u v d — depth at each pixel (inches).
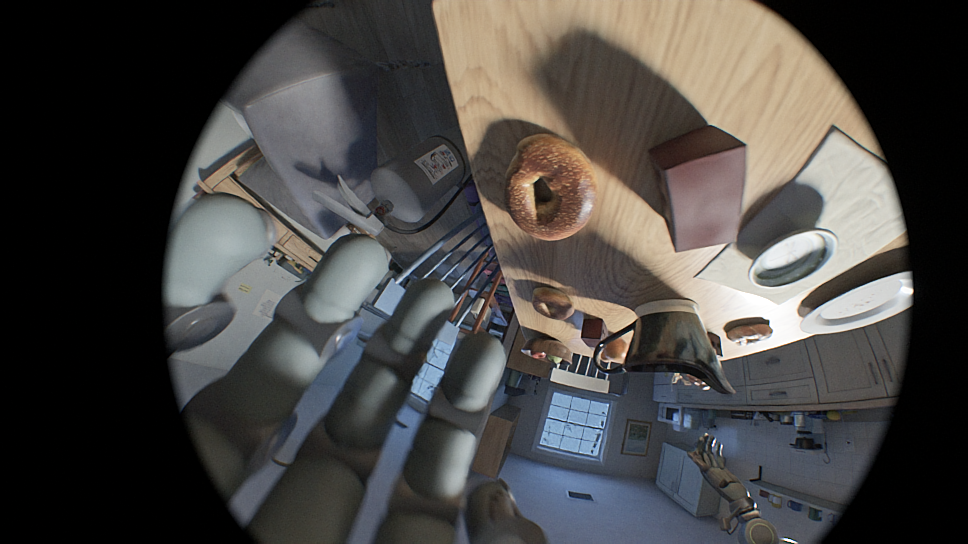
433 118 22.25
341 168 14.87
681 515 32.17
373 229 13.33
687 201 3.17
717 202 2.82
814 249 2.69
